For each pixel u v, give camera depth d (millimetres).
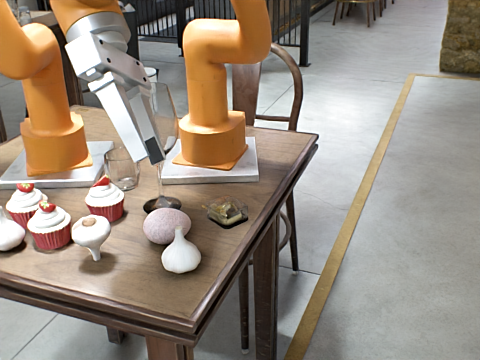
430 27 5764
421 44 5116
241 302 1634
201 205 1001
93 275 820
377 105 3650
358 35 5514
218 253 863
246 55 985
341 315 1276
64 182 1071
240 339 1736
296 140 1260
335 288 1365
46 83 1042
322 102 3732
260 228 946
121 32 675
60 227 872
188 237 907
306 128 3316
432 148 2105
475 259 1458
